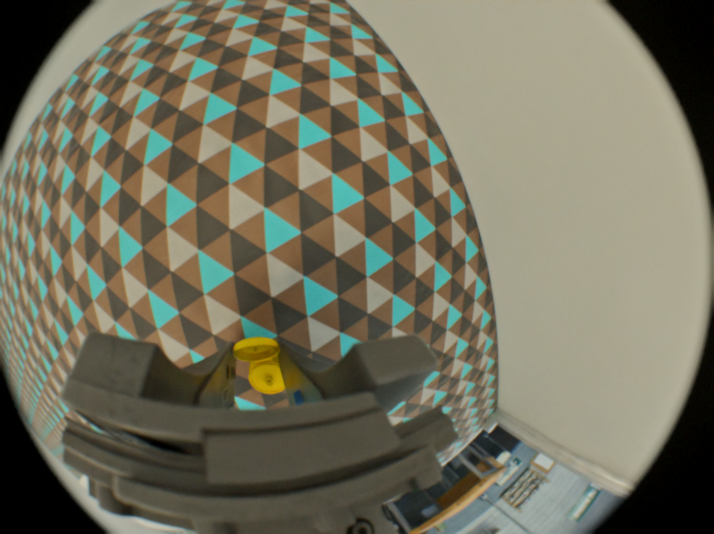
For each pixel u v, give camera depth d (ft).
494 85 0.325
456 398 0.798
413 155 0.549
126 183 0.278
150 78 0.232
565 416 0.466
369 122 0.489
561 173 0.310
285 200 0.440
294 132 0.425
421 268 0.597
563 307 0.449
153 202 0.321
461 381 0.783
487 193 0.573
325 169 0.464
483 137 0.466
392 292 0.568
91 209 0.231
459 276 0.668
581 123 0.187
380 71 0.480
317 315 0.496
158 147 0.302
